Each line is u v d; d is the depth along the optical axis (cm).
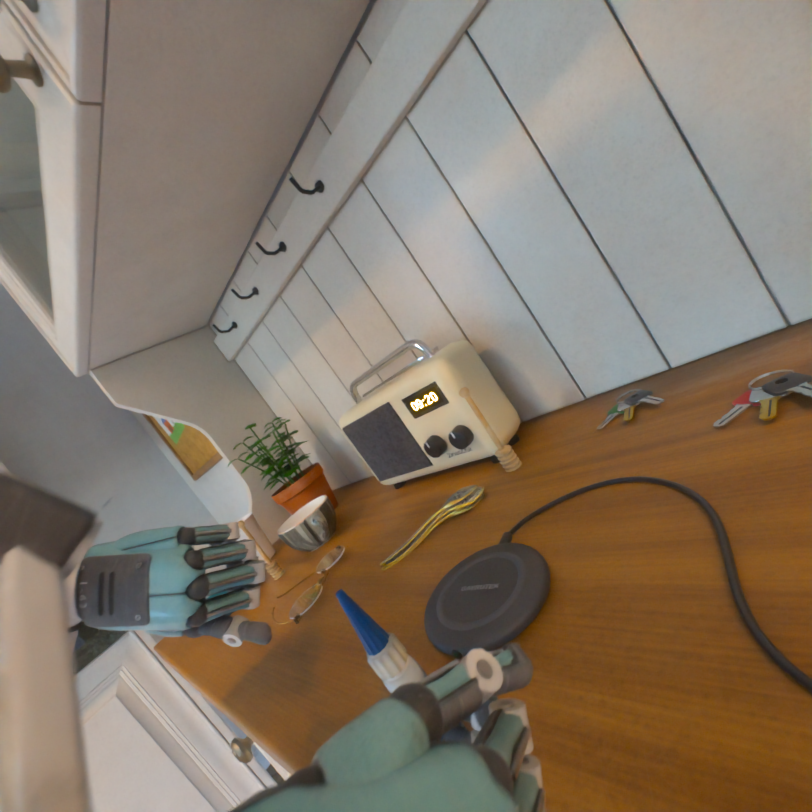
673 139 33.6
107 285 56.1
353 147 48.9
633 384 44.8
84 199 41.1
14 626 5.9
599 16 32.5
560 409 51.9
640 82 33.0
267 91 43.2
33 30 31.2
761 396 28.3
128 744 90.9
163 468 169.6
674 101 32.5
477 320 52.4
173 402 83.1
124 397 78.0
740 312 36.6
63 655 6.2
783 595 16.8
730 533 20.9
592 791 15.0
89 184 39.9
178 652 60.3
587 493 31.9
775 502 20.9
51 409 153.4
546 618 23.4
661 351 42.4
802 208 31.3
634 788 14.3
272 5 35.1
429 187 47.5
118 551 20.4
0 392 146.1
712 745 14.0
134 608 19.2
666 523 24.2
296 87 45.2
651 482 28.3
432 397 48.1
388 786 7.4
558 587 25.0
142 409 79.2
